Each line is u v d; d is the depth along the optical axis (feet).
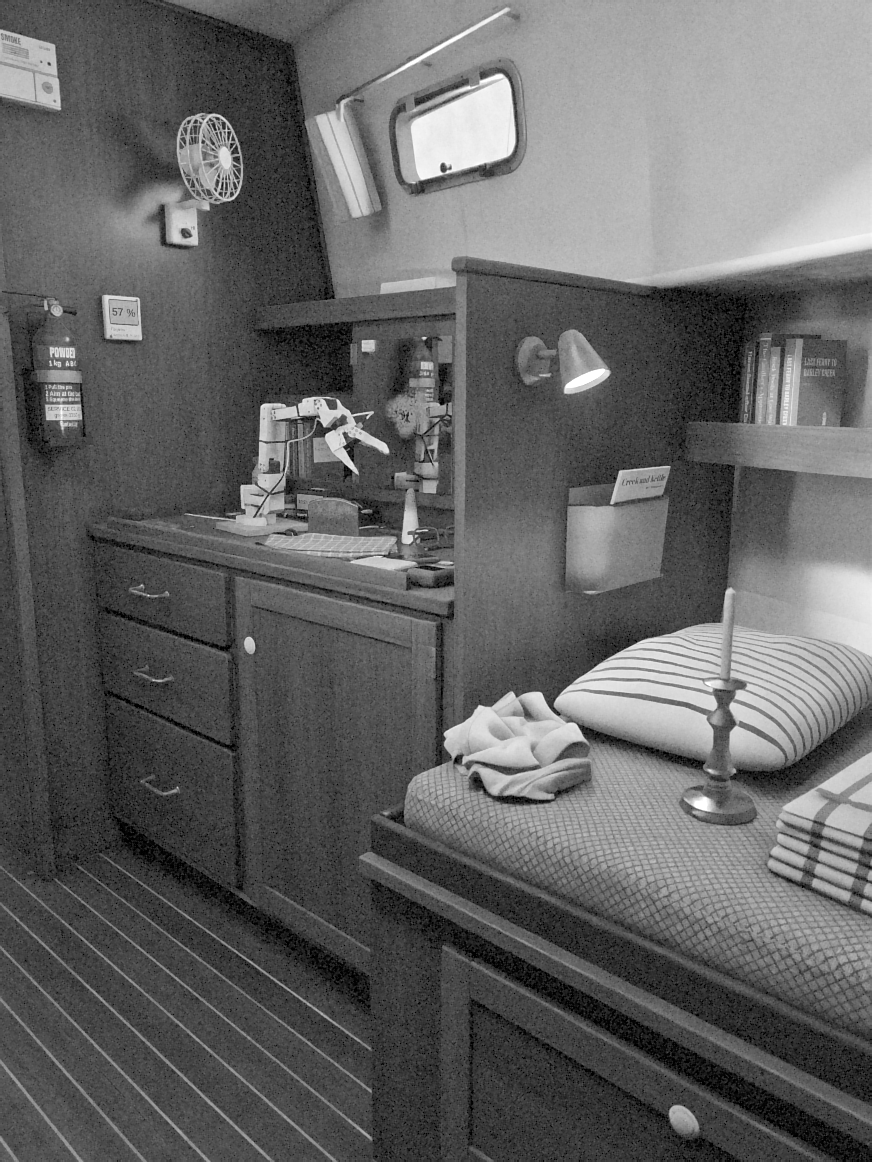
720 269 4.656
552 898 3.396
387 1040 4.188
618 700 4.240
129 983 5.699
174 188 7.023
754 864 3.240
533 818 3.613
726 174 4.474
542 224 5.762
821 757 4.196
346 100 6.685
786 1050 2.799
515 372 4.388
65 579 6.813
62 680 6.901
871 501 5.178
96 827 7.265
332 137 6.700
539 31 5.324
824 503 5.484
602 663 4.612
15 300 6.300
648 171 4.971
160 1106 4.721
